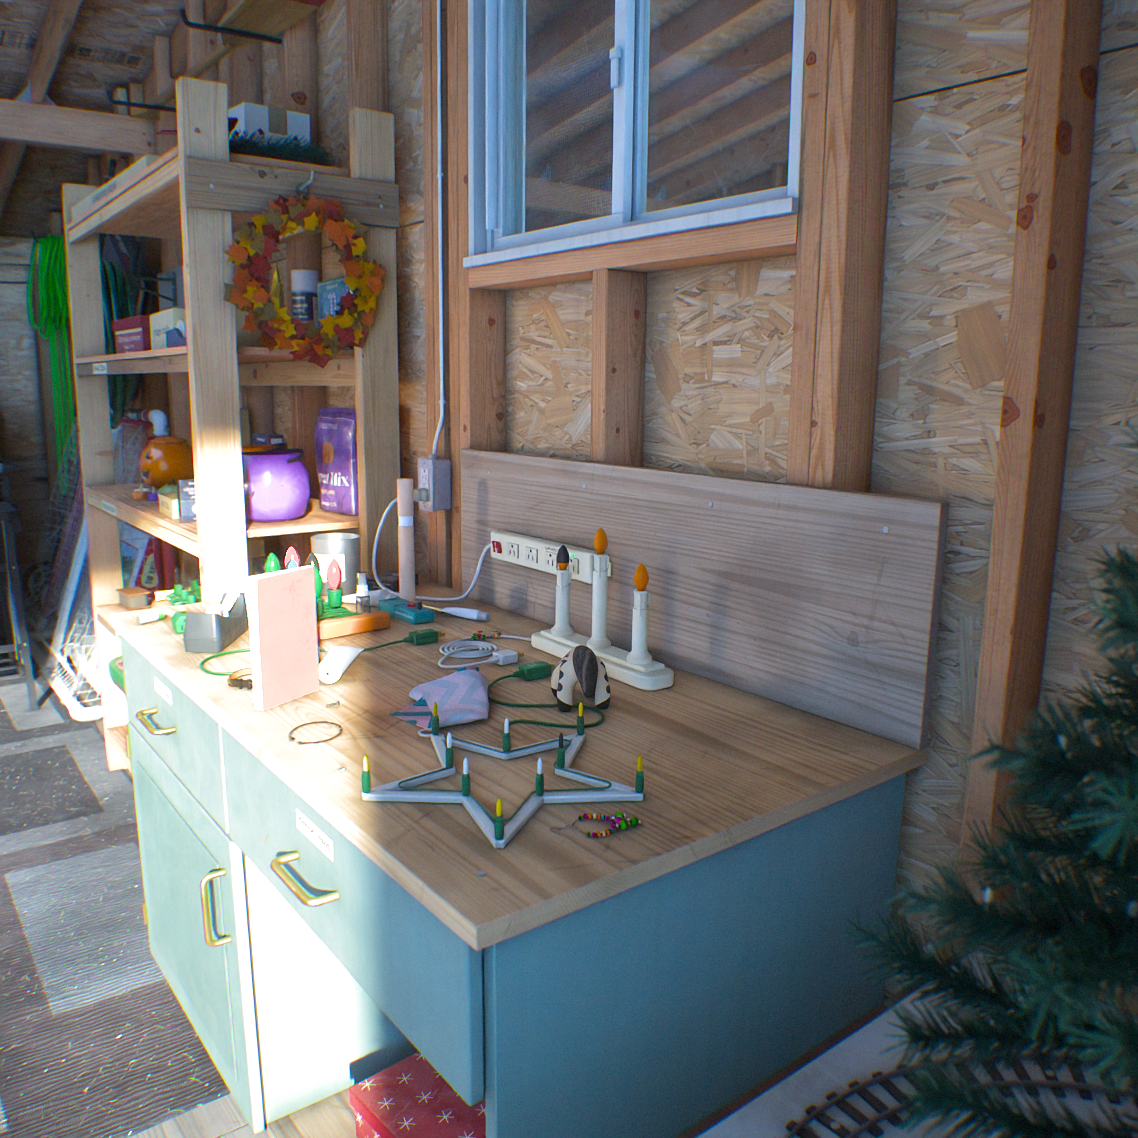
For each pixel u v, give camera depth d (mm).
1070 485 1056
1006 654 1048
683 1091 986
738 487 1312
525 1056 835
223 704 1268
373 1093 1374
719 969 988
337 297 2149
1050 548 1065
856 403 1219
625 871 846
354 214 1955
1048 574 1072
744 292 1405
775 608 1283
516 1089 835
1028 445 1002
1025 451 1005
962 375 1146
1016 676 1062
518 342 1875
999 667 1056
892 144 1183
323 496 2268
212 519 1896
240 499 1925
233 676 1361
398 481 1781
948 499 1180
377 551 2135
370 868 930
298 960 1410
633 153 1525
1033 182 964
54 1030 1763
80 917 2153
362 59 2126
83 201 2531
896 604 1131
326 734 1165
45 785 2866
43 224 5102
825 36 1140
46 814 2670
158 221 2533
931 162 1144
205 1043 1592
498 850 878
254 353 1933
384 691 1331
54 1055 1695
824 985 1121
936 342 1168
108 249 3728
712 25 3388
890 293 1211
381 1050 1530
